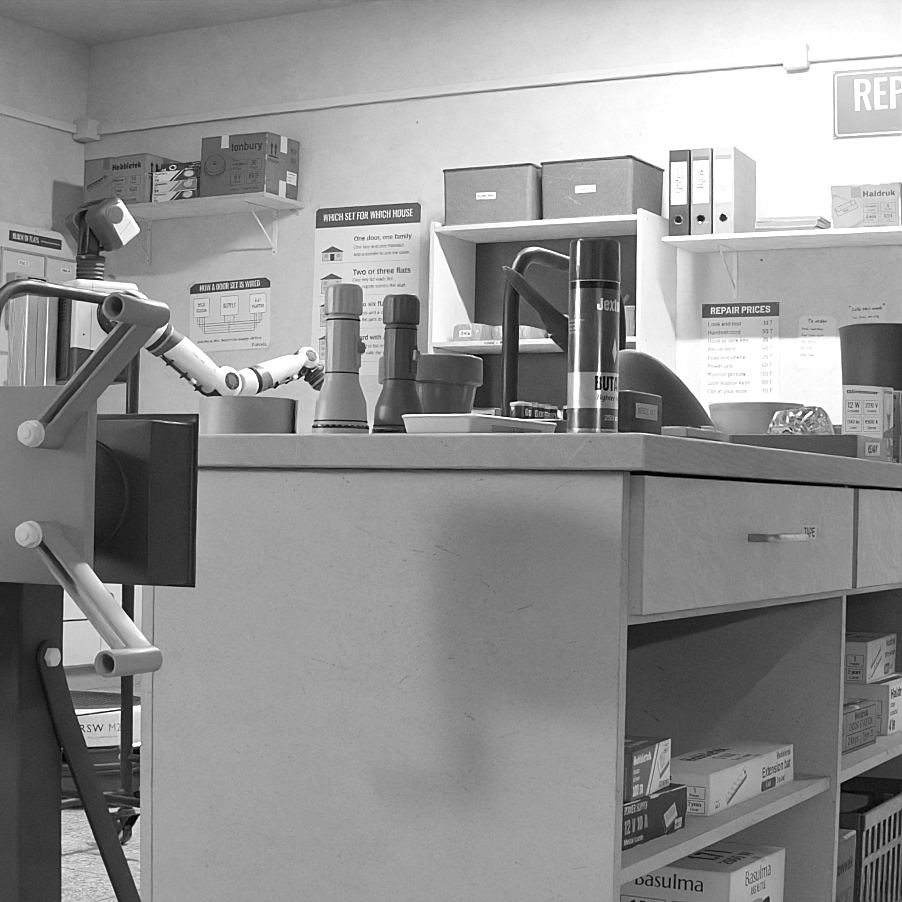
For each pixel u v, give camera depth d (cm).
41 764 157.8
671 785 200.5
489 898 179.9
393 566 186.7
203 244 764.3
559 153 686.1
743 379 647.2
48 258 768.1
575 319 179.2
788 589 216.5
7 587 155.8
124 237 472.2
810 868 242.6
